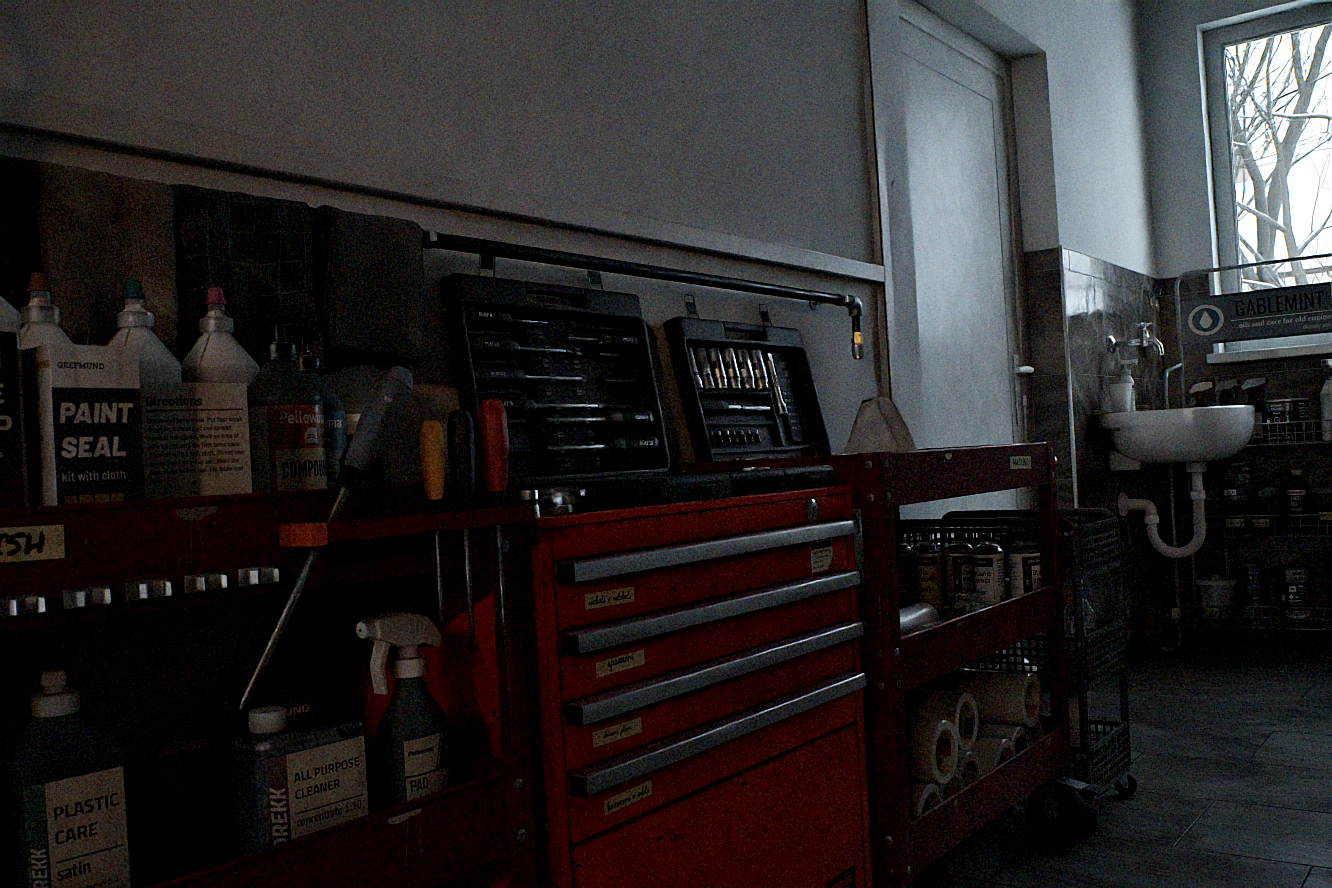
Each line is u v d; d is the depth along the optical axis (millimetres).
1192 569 4490
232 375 1176
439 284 1671
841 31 2670
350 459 990
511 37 1812
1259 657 4089
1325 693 3477
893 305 2750
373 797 1325
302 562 979
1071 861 2235
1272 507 4168
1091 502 3870
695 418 2035
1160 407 4605
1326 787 2576
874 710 1798
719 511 1480
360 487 991
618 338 1911
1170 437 3761
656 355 2063
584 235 1926
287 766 991
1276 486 4439
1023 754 2189
